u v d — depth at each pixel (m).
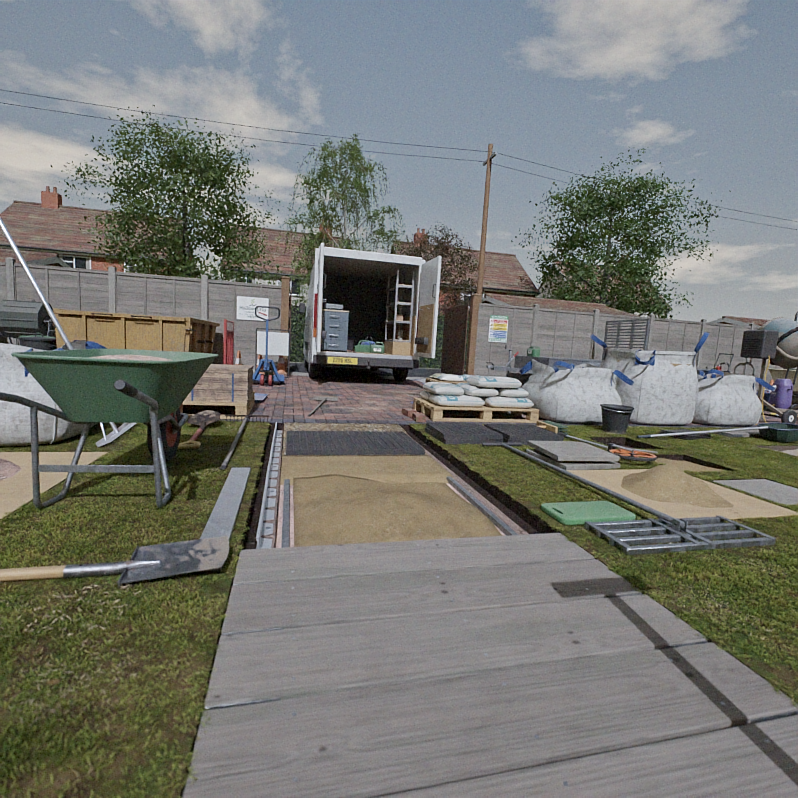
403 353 8.448
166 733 0.845
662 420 5.095
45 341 6.068
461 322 10.597
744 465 3.365
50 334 7.748
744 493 2.636
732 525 2.042
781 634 1.255
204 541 1.509
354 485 2.453
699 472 3.081
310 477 2.590
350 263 8.823
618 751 0.863
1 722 0.844
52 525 1.681
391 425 4.187
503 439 3.706
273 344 8.498
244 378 4.094
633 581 1.523
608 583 1.500
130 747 0.811
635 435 4.412
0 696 0.904
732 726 0.956
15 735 0.820
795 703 1.008
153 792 0.736
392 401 5.953
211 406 4.680
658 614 1.335
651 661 1.125
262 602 1.279
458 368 10.703
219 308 8.843
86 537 1.611
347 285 10.704
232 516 1.818
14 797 0.713
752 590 1.502
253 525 1.967
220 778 0.765
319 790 0.755
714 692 1.032
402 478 2.734
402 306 9.121
